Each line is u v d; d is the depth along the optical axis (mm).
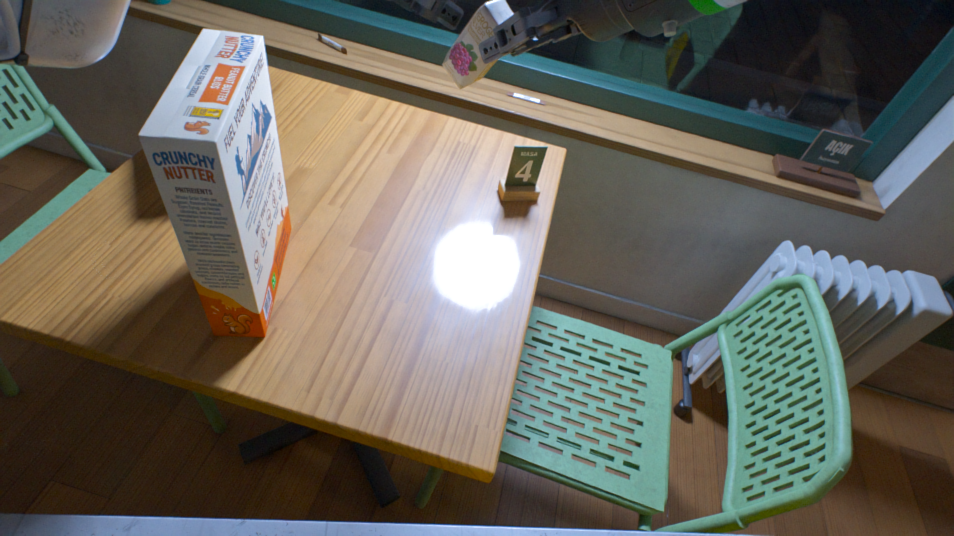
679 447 1504
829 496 1475
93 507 1187
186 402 1374
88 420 1308
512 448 953
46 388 1344
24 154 1872
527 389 1043
